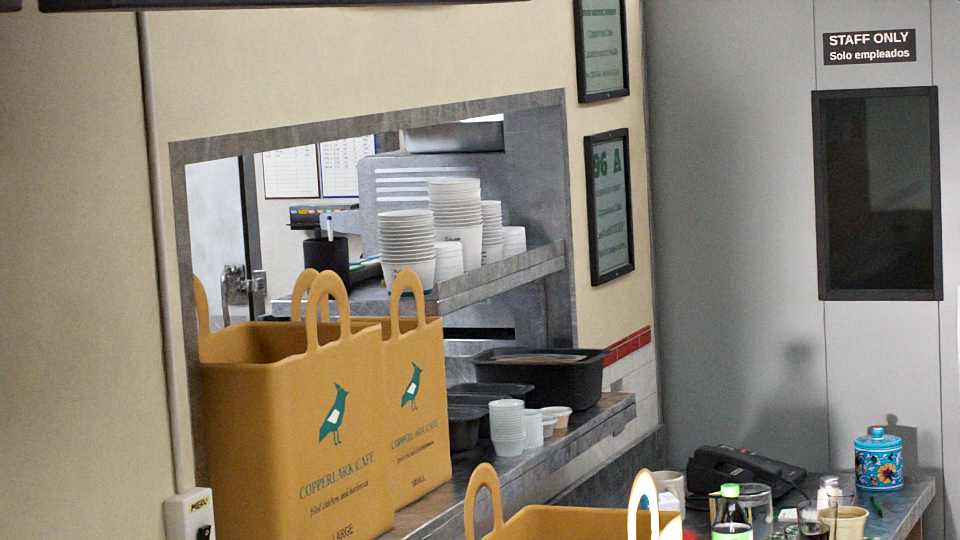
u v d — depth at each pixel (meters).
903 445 4.162
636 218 4.189
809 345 4.209
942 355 4.102
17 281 2.138
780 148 4.172
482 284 3.395
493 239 3.571
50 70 2.197
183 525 2.406
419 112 3.132
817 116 4.128
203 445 2.502
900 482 3.969
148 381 2.385
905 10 4.030
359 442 2.728
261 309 7.008
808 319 4.202
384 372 2.884
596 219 3.900
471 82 3.339
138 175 2.366
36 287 2.171
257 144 2.637
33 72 2.167
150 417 2.389
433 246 3.292
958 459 4.121
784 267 4.206
